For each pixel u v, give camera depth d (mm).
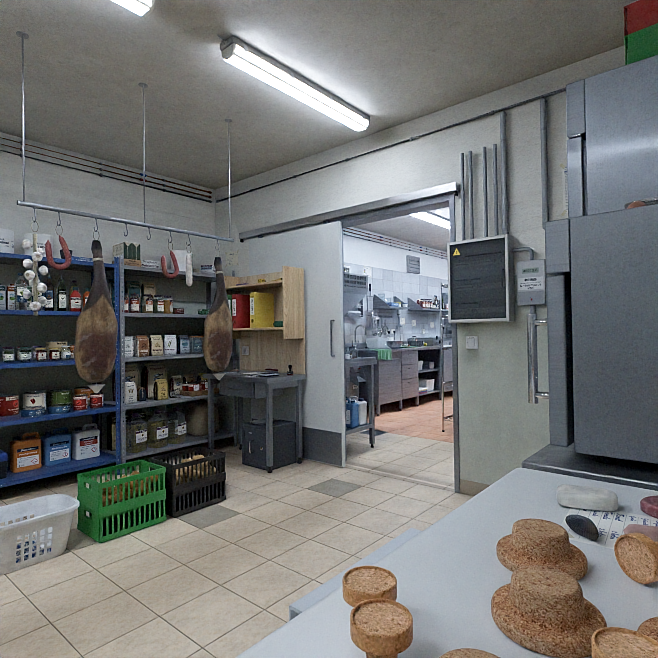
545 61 2782
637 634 347
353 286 4425
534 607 419
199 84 2979
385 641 348
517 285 2960
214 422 4648
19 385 3691
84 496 2677
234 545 2517
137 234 4459
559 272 1001
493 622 447
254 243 4633
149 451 4037
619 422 927
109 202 4261
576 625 410
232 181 4877
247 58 2573
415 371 7059
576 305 977
